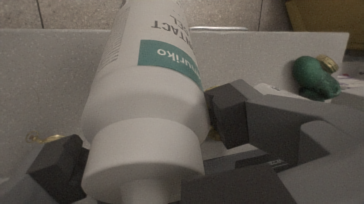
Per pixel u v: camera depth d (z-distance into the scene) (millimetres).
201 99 73
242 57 334
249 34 324
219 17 1231
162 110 64
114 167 50
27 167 57
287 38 352
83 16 994
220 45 313
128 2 119
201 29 416
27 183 54
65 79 256
